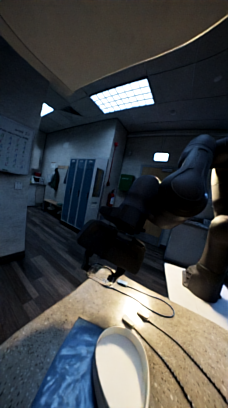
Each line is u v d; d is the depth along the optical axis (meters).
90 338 0.199
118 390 0.141
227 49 0.989
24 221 1.465
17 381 0.138
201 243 1.845
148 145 2.981
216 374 0.178
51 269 1.440
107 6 0.070
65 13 0.077
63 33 0.087
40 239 2.109
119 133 2.919
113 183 3.248
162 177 2.783
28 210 3.623
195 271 0.471
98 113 2.644
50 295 1.068
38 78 1.159
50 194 4.183
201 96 1.527
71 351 0.172
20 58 0.974
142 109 2.204
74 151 3.490
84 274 1.488
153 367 0.168
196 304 0.382
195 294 0.427
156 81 1.503
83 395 0.136
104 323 0.236
